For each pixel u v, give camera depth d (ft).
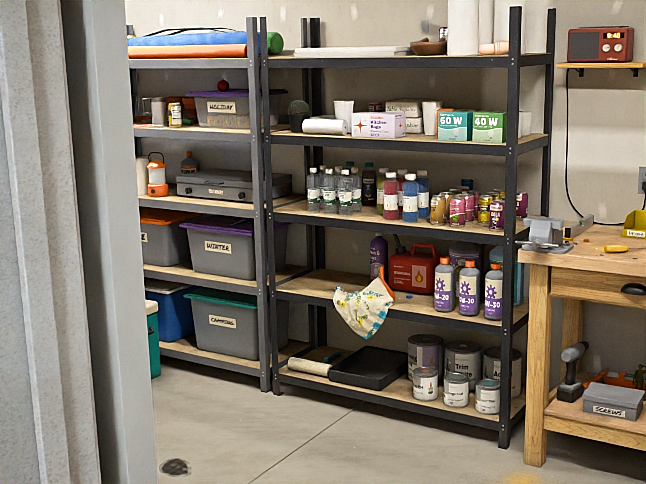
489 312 11.957
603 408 11.161
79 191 3.288
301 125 13.188
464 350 12.986
